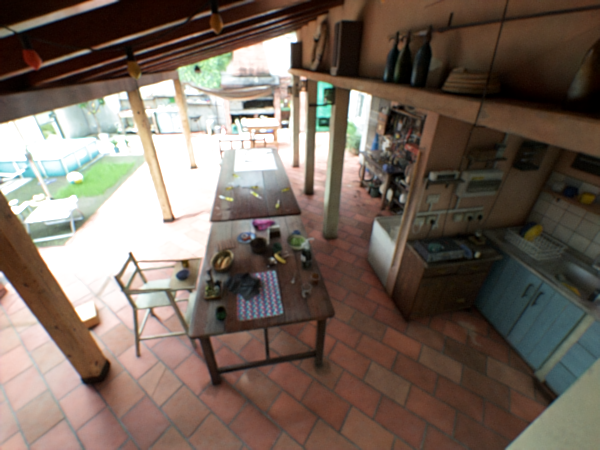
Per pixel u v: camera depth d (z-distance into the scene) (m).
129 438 1.928
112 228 4.324
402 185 4.490
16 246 1.560
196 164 6.785
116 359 2.438
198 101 9.595
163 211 4.384
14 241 1.550
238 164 4.788
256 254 2.594
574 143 0.753
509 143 2.343
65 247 3.867
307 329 2.746
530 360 2.371
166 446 1.890
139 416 2.047
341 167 3.565
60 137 8.118
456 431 1.994
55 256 3.688
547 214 2.663
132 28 1.228
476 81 1.134
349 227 4.462
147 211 4.826
